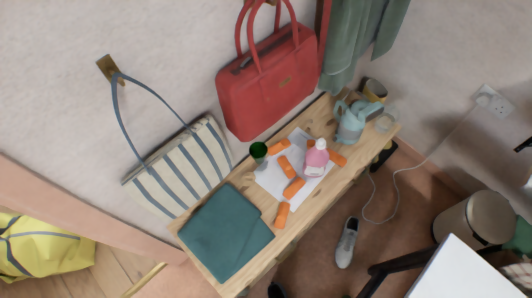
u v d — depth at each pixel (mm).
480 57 948
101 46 410
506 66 892
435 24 1001
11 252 1068
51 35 342
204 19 521
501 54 880
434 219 1416
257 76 612
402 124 1501
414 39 1114
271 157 1053
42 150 447
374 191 1509
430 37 1053
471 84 1047
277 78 652
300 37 655
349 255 1327
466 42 954
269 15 644
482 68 969
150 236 929
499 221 1058
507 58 871
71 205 565
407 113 1421
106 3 371
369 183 1536
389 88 1403
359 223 1440
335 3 696
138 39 450
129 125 564
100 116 496
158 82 546
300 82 725
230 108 650
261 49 644
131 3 399
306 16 751
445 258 671
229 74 607
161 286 1313
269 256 898
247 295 1297
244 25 609
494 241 1049
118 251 1385
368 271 1300
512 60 861
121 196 697
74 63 395
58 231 1138
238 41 585
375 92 1442
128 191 624
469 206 1117
